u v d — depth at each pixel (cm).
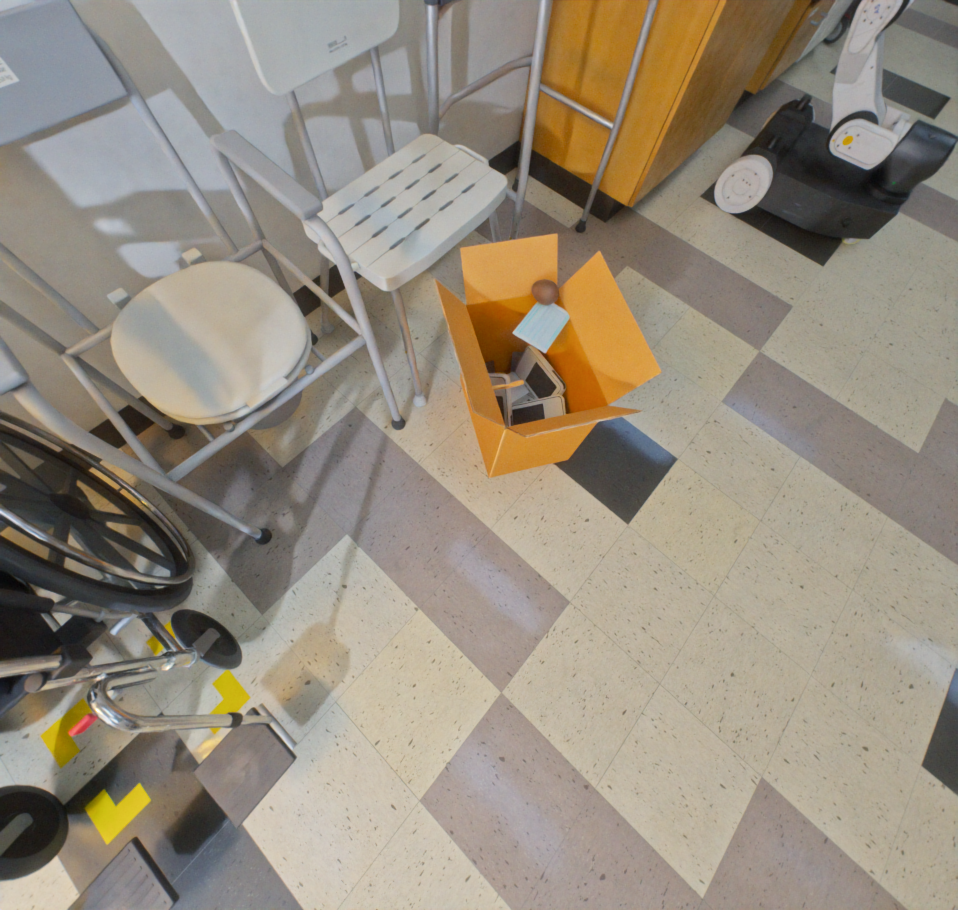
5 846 72.3
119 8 65.7
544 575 109.3
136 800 87.3
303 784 89.7
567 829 88.7
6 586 56.1
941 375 141.4
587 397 99.8
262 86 87.3
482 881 84.8
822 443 128.8
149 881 72.6
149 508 106.0
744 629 106.3
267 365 76.0
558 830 88.6
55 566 61.5
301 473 117.2
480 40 120.8
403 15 99.6
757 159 151.2
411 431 123.9
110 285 90.2
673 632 105.2
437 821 88.3
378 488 116.5
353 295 74.2
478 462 121.0
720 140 188.3
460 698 97.4
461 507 115.5
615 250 157.7
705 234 163.5
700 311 147.7
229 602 103.2
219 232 89.1
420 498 116.0
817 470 125.1
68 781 88.1
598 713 97.5
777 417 131.8
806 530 117.5
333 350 134.0
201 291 81.7
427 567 108.7
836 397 135.8
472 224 98.9
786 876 87.4
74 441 54.6
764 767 94.8
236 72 82.4
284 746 81.3
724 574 111.6
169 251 94.7
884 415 134.0
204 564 106.5
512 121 155.1
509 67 125.8
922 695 102.2
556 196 168.2
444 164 104.0
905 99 209.2
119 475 114.6
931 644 107.0
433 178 101.7
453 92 125.7
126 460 62.2
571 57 132.0
